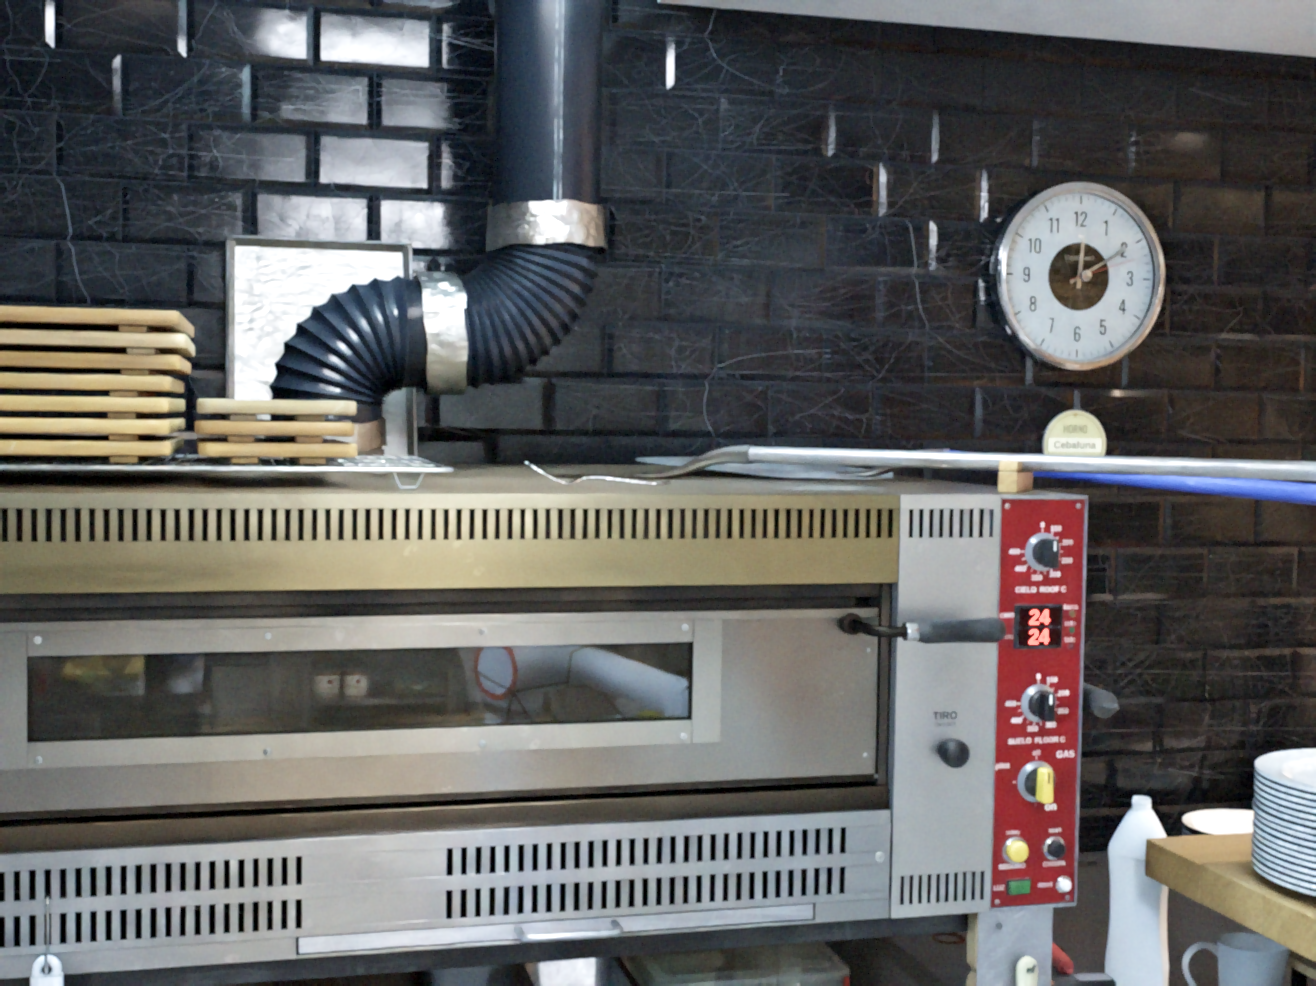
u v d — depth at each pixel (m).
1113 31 3.006
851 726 1.936
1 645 1.685
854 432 2.983
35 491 1.698
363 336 2.368
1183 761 3.192
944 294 3.014
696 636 1.877
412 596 1.805
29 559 1.673
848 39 2.943
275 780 1.767
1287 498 2.023
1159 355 3.135
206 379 2.686
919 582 1.928
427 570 1.778
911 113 2.980
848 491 1.985
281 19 2.688
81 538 1.685
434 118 2.761
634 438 2.880
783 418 2.948
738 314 2.914
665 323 2.884
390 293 2.402
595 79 2.468
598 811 1.854
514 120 2.440
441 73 2.762
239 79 2.676
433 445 2.787
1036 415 3.074
